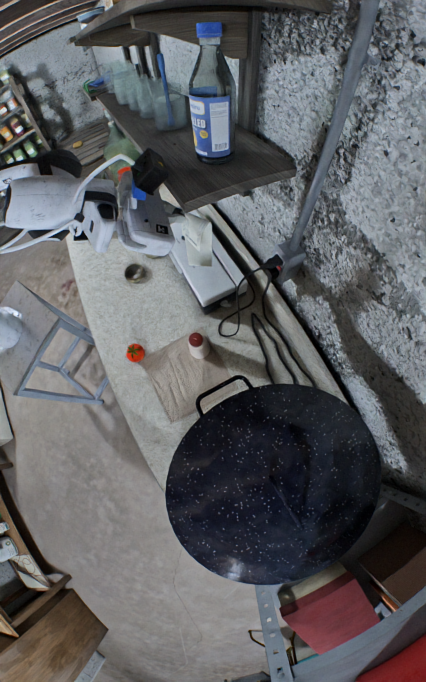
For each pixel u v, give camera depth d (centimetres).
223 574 27.7
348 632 26.2
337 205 34.1
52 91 107.3
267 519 28.9
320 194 35.9
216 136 28.1
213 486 30.9
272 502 29.5
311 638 27.1
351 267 38.5
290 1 6.6
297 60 18.9
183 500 31.2
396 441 46.5
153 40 35.1
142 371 72.2
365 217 30.2
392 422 45.7
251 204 59.3
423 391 32.7
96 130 151.9
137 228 33.4
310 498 29.5
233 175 32.9
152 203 37.8
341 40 11.4
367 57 10.7
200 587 113.6
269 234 60.2
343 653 11.9
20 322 81.5
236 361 72.4
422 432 35.9
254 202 57.5
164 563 120.1
